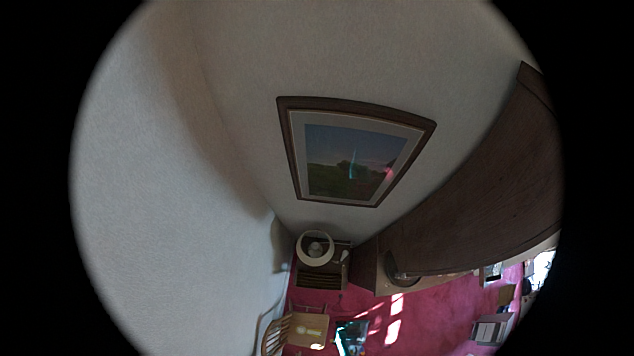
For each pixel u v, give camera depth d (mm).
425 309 984
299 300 1238
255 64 200
